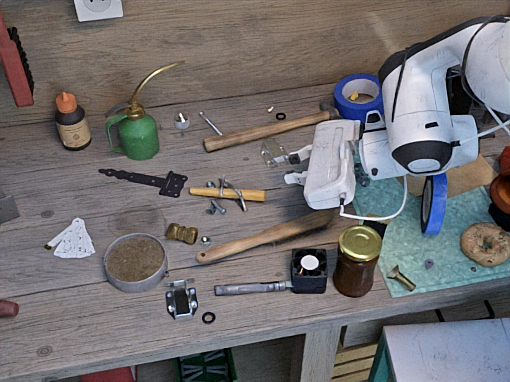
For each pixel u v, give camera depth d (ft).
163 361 5.655
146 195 4.122
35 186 4.182
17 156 4.377
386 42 4.737
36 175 4.251
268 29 4.441
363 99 4.778
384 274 3.673
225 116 4.653
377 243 3.346
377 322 3.930
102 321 3.485
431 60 2.895
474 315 4.132
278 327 3.461
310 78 4.843
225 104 4.747
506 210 3.648
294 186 4.180
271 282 3.578
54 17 4.045
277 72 4.735
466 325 3.739
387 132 3.145
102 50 4.293
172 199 4.097
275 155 4.285
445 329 3.721
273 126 4.461
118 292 3.613
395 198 4.076
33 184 4.195
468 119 3.232
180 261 3.759
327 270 3.502
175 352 3.430
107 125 4.118
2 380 3.279
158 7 4.143
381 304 3.549
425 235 3.868
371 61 4.842
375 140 3.373
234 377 5.285
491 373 3.531
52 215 4.010
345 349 4.978
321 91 4.846
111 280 3.601
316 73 4.819
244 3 4.251
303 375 4.232
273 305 3.549
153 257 3.685
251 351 5.717
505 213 3.824
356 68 4.863
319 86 4.888
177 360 5.641
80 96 4.532
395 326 3.737
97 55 4.314
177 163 4.322
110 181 4.210
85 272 3.709
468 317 4.136
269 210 4.028
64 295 3.601
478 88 2.442
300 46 4.604
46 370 3.296
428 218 3.670
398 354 3.613
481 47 2.419
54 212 4.027
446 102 3.074
